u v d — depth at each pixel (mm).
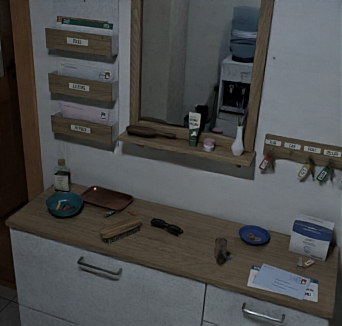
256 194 1774
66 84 1809
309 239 1619
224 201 1836
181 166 1845
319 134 1597
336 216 1691
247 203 1803
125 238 1691
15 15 1832
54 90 1840
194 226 1785
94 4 1701
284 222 1777
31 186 2162
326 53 1487
